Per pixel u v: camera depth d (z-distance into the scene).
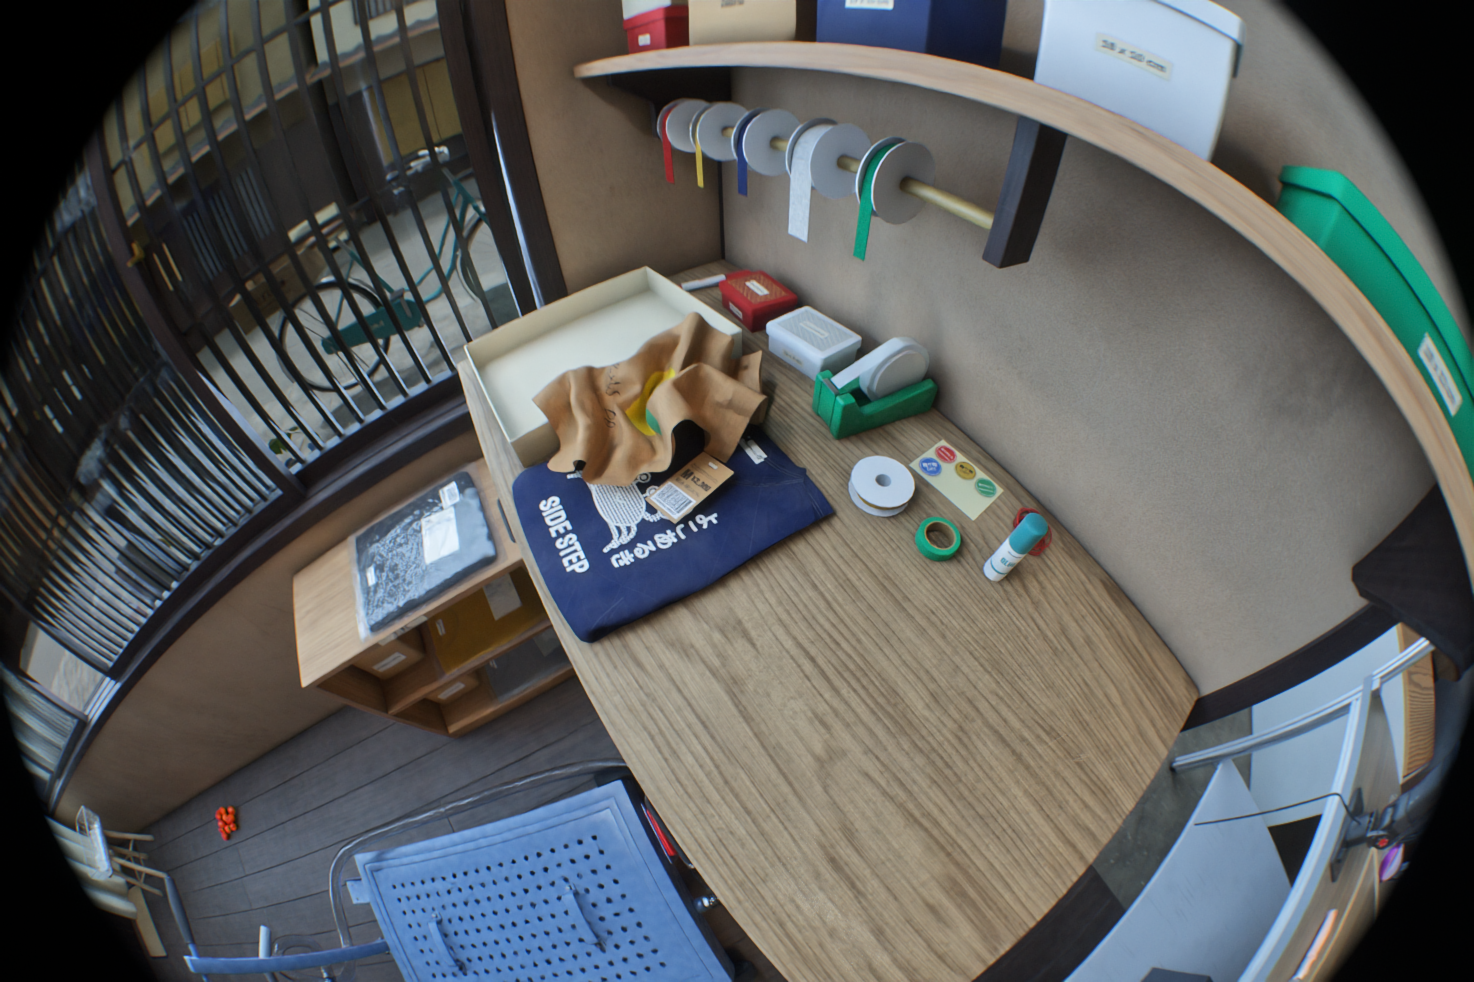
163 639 0.453
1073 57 0.102
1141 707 0.345
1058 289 0.343
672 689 0.389
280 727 0.901
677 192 0.664
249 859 0.649
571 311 0.688
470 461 0.830
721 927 0.804
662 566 0.440
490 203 0.549
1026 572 0.442
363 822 0.863
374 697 0.765
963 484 0.507
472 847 0.746
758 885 0.293
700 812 0.329
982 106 0.278
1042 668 0.383
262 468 0.536
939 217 0.410
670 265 0.776
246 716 0.771
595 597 0.415
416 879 0.679
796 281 0.687
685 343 0.522
